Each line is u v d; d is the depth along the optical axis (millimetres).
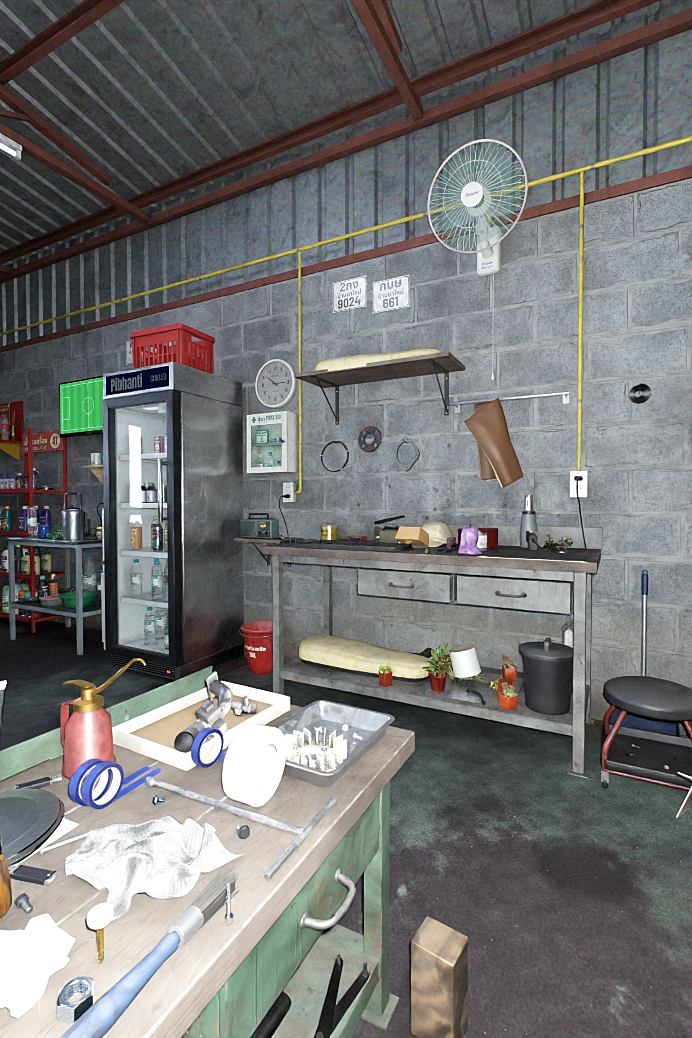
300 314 3062
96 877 593
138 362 3089
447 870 1392
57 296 4293
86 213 3920
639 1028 973
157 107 2958
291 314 3114
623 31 2296
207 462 2958
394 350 2796
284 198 3184
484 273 2522
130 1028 446
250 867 643
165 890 597
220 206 3430
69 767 847
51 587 3758
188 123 3065
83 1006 456
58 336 4216
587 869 1395
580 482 2333
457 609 2661
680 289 2169
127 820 739
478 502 2596
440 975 925
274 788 804
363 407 2895
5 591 4203
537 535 2413
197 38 2576
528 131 2496
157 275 3727
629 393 2255
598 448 2332
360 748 881
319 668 2544
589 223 2328
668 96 2221
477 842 1507
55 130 3068
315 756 917
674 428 2191
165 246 3707
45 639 3759
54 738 922
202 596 2934
